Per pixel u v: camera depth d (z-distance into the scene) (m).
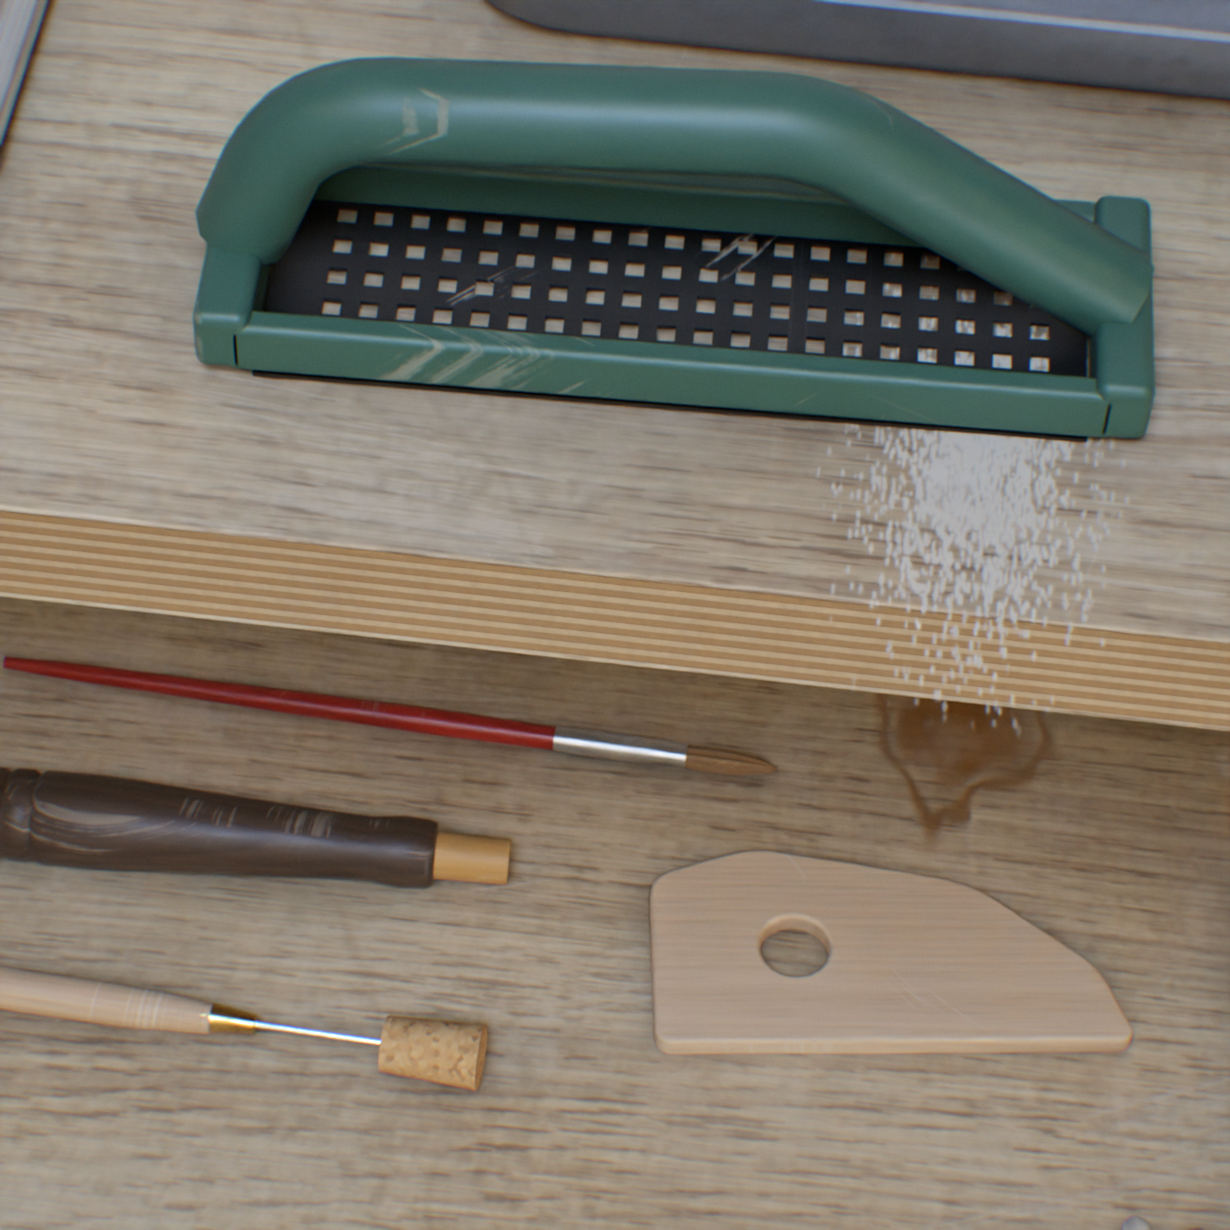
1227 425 0.560
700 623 0.544
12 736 0.852
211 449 0.551
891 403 0.551
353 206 0.583
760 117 0.530
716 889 0.823
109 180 0.588
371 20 0.615
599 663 0.872
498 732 0.851
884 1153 0.786
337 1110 0.789
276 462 0.549
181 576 0.550
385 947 0.817
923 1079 0.799
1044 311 0.557
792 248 0.583
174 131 0.596
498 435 0.554
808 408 0.554
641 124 0.532
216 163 0.591
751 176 0.540
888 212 0.540
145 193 0.586
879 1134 0.789
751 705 0.865
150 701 0.860
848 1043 0.798
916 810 0.846
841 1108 0.793
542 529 0.542
